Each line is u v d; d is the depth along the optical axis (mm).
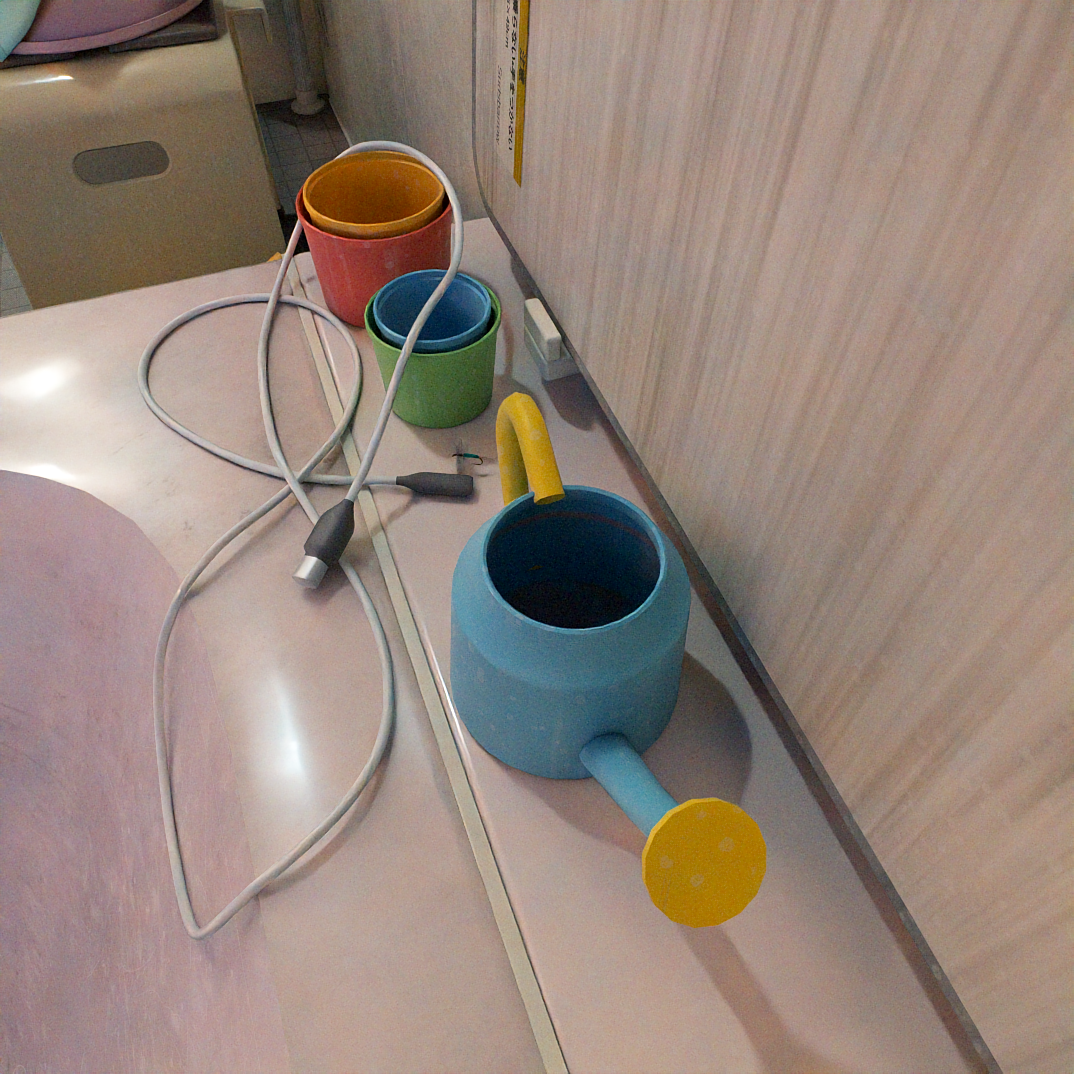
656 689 295
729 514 306
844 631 256
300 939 287
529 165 408
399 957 283
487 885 297
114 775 442
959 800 224
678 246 294
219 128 881
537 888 298
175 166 893
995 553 193
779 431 264
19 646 459
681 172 281
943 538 207
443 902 294
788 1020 273
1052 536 177
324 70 1561
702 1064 266
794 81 218
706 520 324
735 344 275
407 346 382
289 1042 267
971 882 227
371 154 468
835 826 312
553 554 353
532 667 275
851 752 268
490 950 286
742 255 259
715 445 304
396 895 295
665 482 350
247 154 907
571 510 329
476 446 424
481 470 414
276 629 359
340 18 1266
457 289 422
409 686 345
